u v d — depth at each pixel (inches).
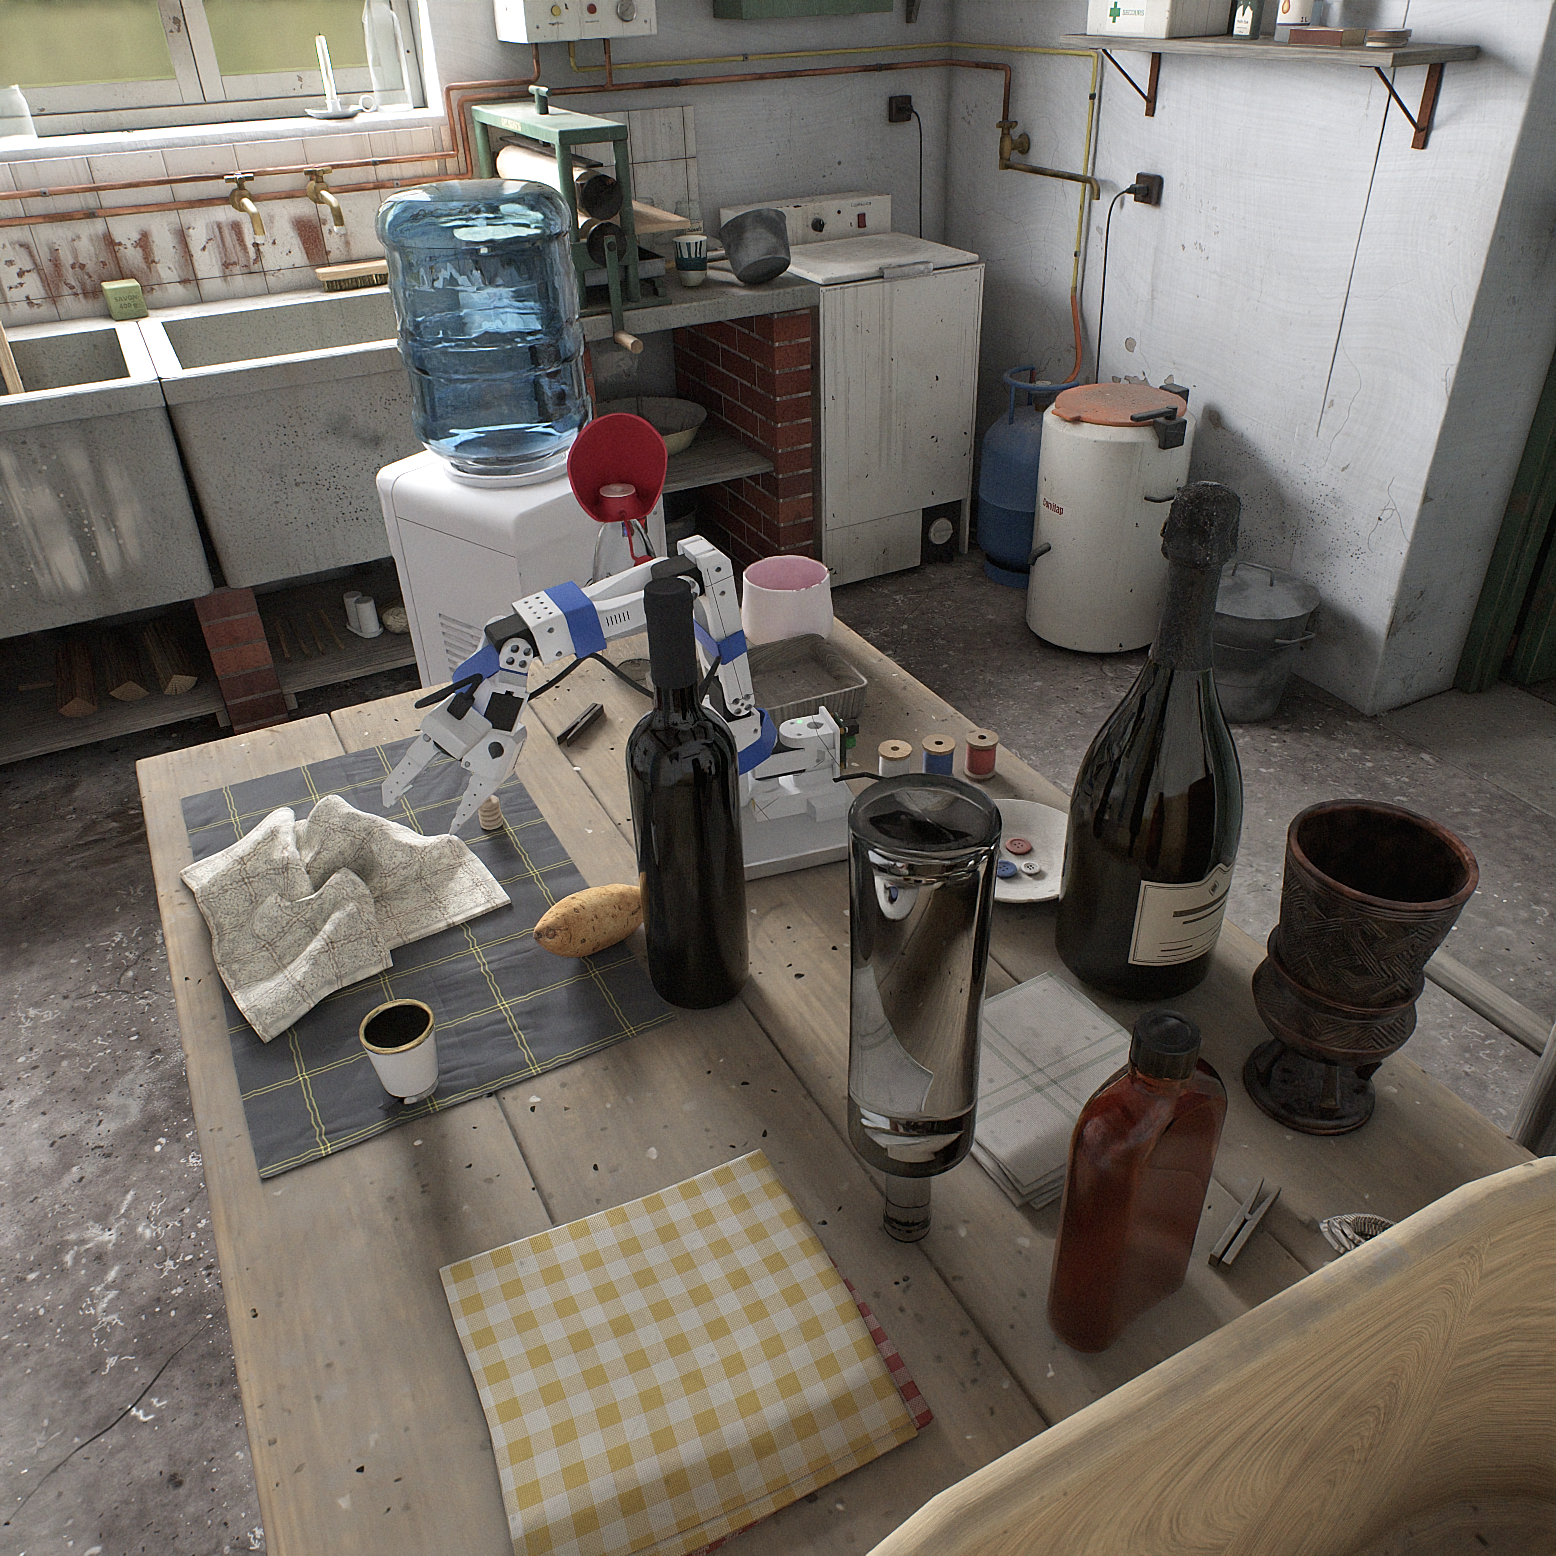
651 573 37.92
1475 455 101.23
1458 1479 23.73
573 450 46.87
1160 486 112.48
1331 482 108.23
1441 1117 32.39
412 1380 27.20
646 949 38.78
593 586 37.53
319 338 115.35
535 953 38.62
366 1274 29.43
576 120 103.63
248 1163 32.27
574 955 37.45
